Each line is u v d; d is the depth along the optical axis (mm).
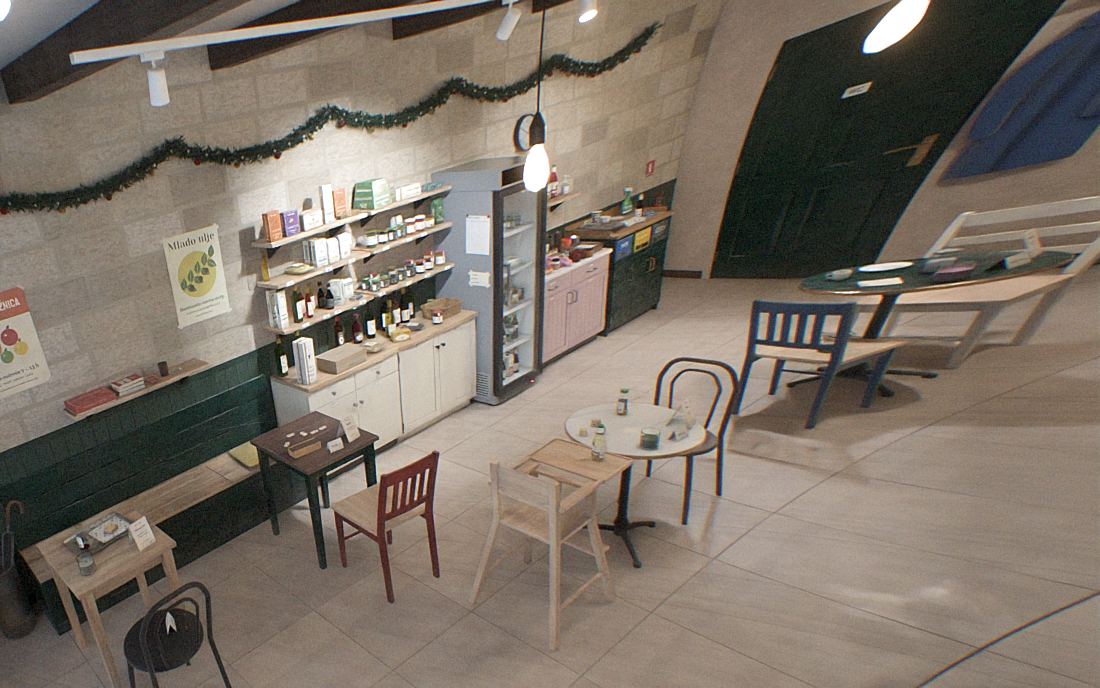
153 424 4363
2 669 3762
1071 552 3424
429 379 5150
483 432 5144
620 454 3226
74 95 3547
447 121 5094
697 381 5223
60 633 3921
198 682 3387
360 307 5119
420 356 5017
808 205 6513
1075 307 5331
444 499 4430
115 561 3223
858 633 3041
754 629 3075
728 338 5816
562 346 5969
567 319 5883
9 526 4023
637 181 6778
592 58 5830
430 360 5094
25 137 3473
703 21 6485
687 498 3700
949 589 3240
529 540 3585
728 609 3185
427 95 4910
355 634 3478
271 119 4247
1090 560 3387
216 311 4409
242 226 4348
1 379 3745
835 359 4217
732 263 7025
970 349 4778
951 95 5982
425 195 4830
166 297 4179
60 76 2732
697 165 6965
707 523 3734
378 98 4670
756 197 6728
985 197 6028
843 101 6240
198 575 4189
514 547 3552
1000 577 3299
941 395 4569
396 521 3561
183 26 2039
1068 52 5708
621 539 3740
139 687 3435
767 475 4036
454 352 5226
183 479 4464
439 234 5277
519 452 4782
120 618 3961
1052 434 4139
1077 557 3400
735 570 3395
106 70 3604
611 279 6110
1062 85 5732
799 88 6363
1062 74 5724
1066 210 4787
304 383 4520
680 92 6688
